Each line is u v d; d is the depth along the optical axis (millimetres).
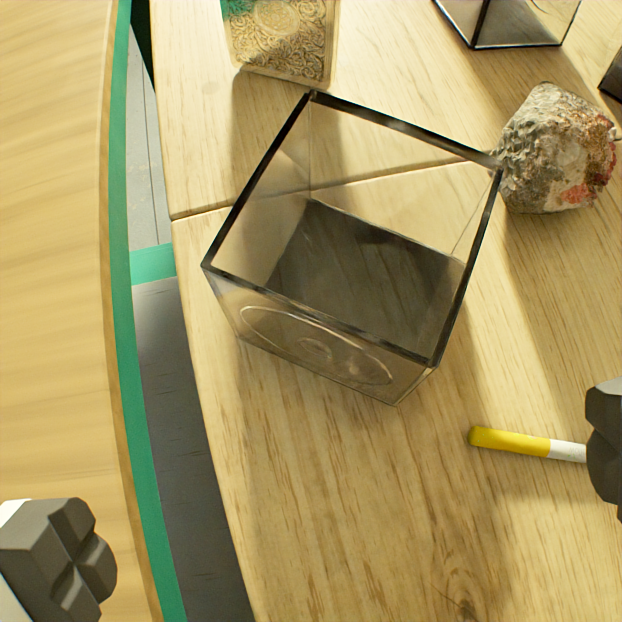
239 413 212
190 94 269
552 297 230
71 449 172
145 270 1027
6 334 186
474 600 185
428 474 204
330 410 213
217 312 227
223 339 223
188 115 264
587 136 185
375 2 299
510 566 190
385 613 184
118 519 164
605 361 219
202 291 230
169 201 246
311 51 242
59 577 56
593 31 302
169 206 245
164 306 894
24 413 175
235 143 257
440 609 184
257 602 186
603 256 238
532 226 242
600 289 232
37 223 203
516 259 236
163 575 187
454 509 199
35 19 255
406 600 186
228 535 767
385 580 189
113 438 174
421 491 202
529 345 222
